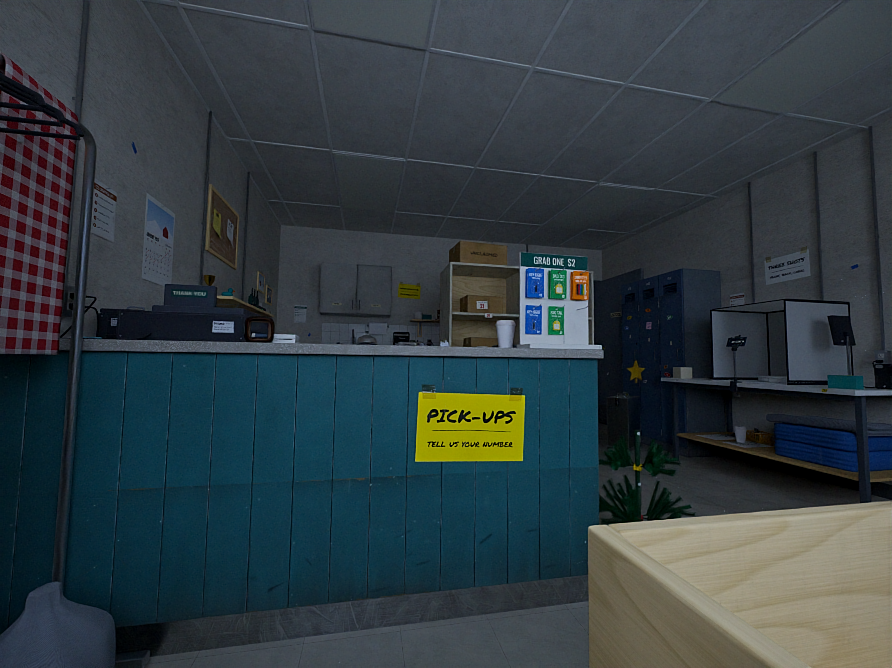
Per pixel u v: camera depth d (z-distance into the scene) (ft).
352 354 4.330
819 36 6.588
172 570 3.914
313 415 4.282
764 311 11.119
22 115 2.992
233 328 4.675
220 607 3.982
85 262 3.747
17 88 2.411
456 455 4.578
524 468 4.750
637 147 10.158
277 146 10.348
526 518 4.717
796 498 8.653
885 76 7.542
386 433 4.434
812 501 8.477
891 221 8.765
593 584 1.016
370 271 16.055
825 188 10.055
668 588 0.771
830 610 1.134
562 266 5.285
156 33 6.722
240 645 4.022
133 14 6.069
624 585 0.897
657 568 0.836
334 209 14.688
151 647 3.859
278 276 16.347
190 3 6.183
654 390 13.625
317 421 4.287
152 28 6.597
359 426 4.377
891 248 8.752
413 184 12.492
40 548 3.700
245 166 11.460
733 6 6.107
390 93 8.219
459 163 11.114
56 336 3.386
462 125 9.308
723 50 6.969
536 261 5.210
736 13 6.228
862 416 7.390
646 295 14.170
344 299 15.768
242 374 4.159
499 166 11.254
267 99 8.464
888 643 1.172
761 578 1.092
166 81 7.090
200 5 6.216
